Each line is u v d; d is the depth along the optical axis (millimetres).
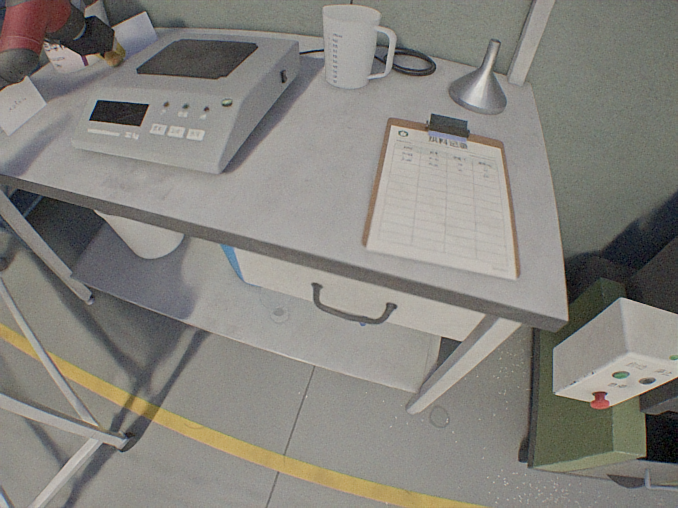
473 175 575
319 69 769
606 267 992
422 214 519
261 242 489
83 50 689
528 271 475
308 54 816
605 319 554
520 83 784
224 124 518
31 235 933
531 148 640
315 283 598
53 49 731
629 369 504
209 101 527
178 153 521
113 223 999
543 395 974
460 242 493
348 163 581
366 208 526
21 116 655
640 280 758
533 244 503
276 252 498
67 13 547
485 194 550
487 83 669
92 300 1286
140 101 543
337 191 544
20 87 635
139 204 519
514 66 755
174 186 542
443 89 744
